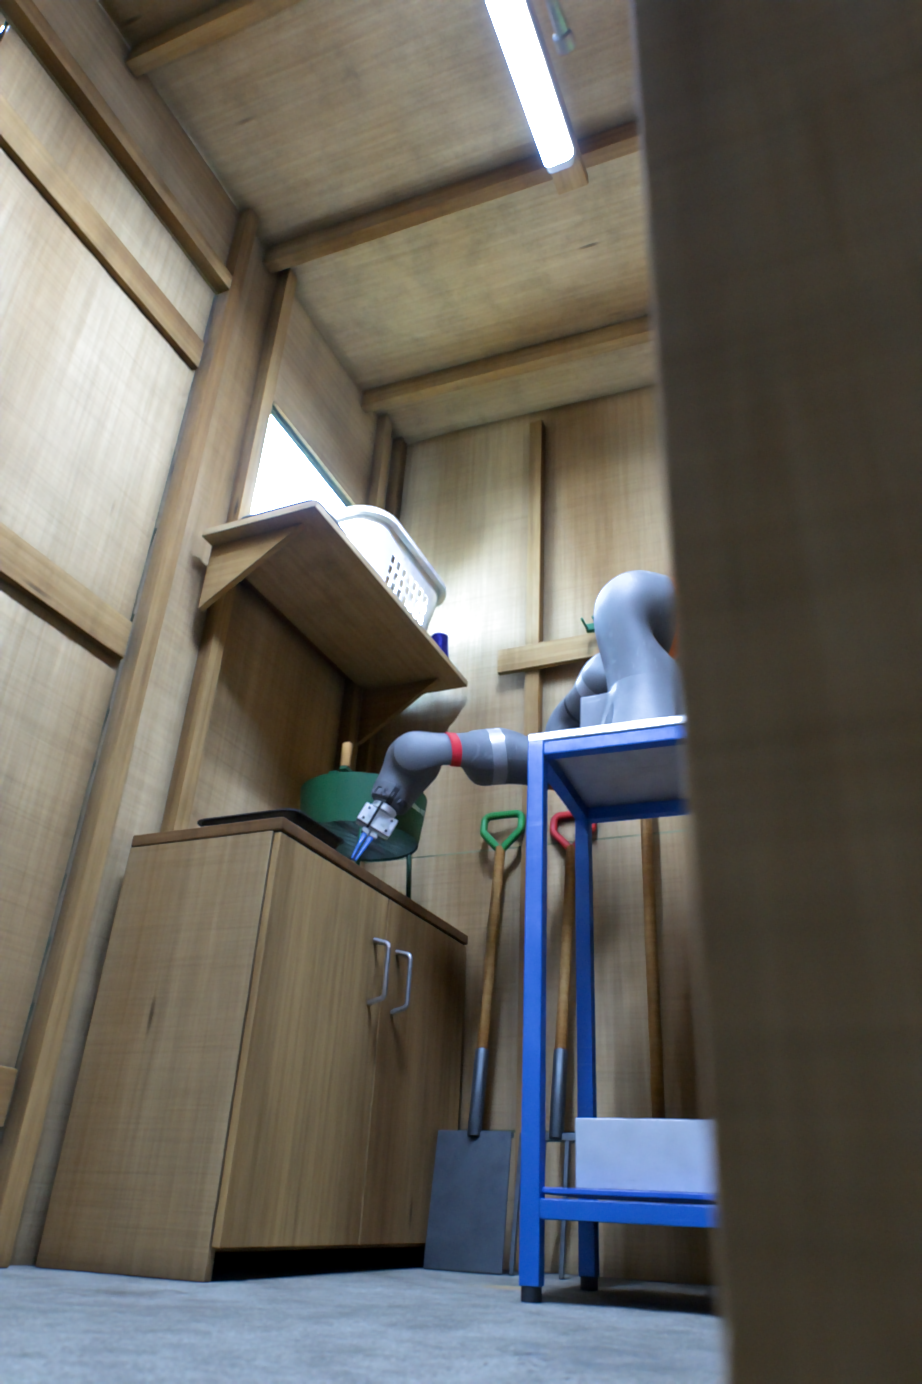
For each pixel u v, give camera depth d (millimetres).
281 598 2467
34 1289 1204
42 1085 1606
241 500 2441
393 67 2339
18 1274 1400
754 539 224
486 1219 1988
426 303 2960
